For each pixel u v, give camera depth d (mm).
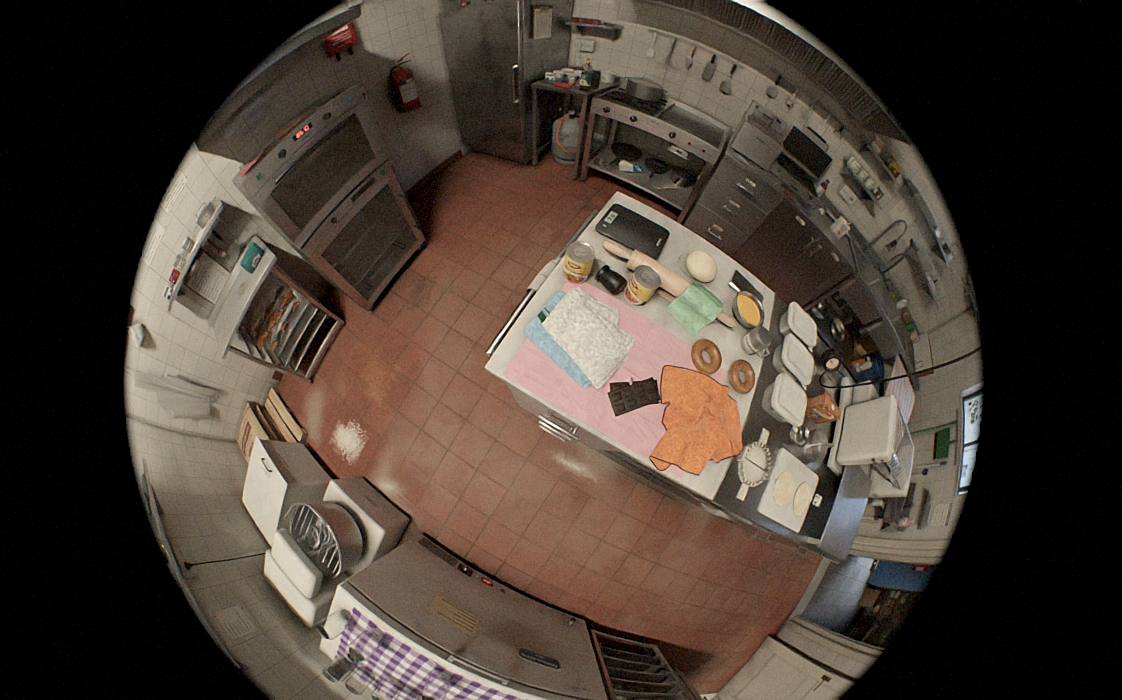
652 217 867
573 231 1870
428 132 1534
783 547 1387
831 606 1125
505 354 730
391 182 1121
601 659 870
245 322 981
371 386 1565
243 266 692
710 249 850
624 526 1445
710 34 469
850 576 1204
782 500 644
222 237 539
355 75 580
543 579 1354
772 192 1086
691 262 775
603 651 1021
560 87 1178
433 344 1642
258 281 774
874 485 555
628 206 873
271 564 569
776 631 1155
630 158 1781
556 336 683
